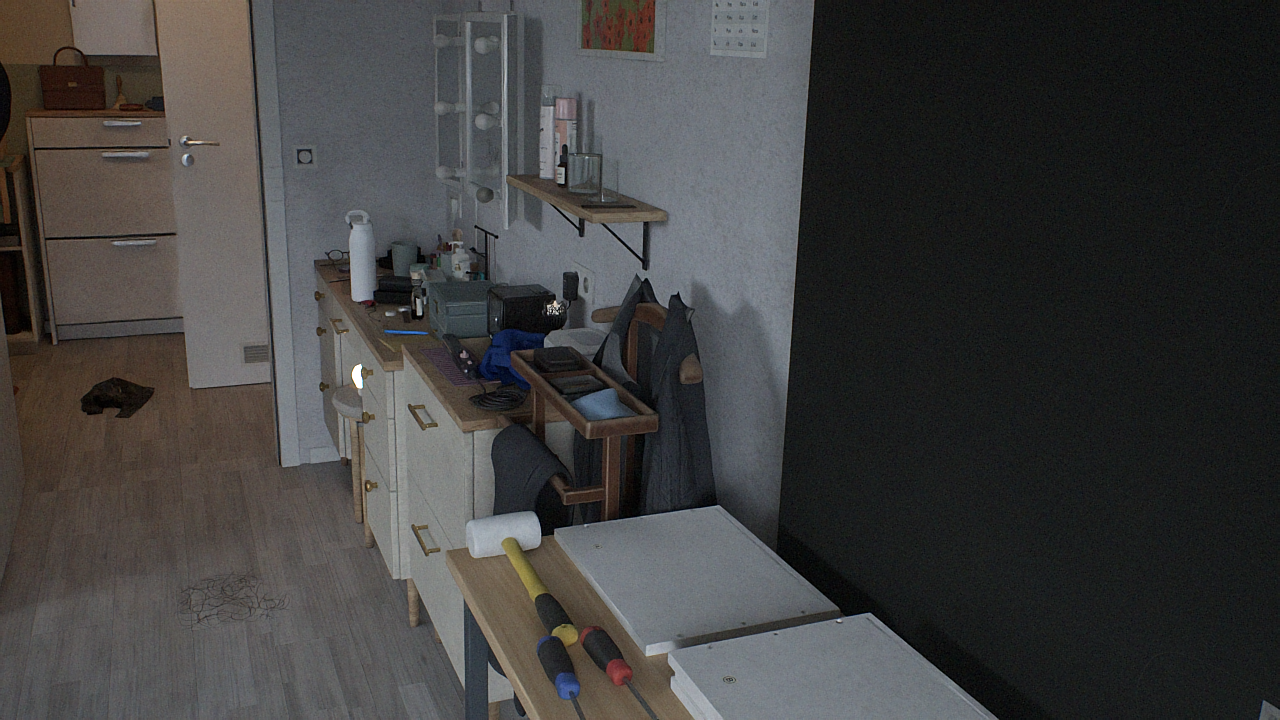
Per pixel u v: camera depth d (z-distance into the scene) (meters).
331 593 3.206
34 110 5.276
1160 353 1.083
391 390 2.809
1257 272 0.979
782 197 1.859
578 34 2.632
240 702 2.685
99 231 5.436
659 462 1.847
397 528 2.915
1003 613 1.326
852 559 1.621
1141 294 1.098
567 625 1.440
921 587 1.472
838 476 1.637
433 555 2.627
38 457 4.116
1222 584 1.039
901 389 1.477
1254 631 1.012
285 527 3.611
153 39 5.456
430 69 3.922
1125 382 1.126
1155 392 1.092
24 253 5.184
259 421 4.546
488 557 1.670
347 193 3.930
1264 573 0.998
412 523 2.843
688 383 1.852
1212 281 1.022
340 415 3.719
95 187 5.378
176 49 4.517
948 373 1.384
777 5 1.823
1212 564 1.048
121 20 5.383
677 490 1.828
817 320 1.655
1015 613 1.306
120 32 5.395
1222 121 0.999
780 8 1.815
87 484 3.894
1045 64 1.191
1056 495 1.229
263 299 4.908
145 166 5.435
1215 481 1.037
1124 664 1.158
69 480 3.923
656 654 1.424
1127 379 1.123
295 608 3.119
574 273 2.798
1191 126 1.029
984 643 1.363
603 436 1.813
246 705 2.674
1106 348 1.145
